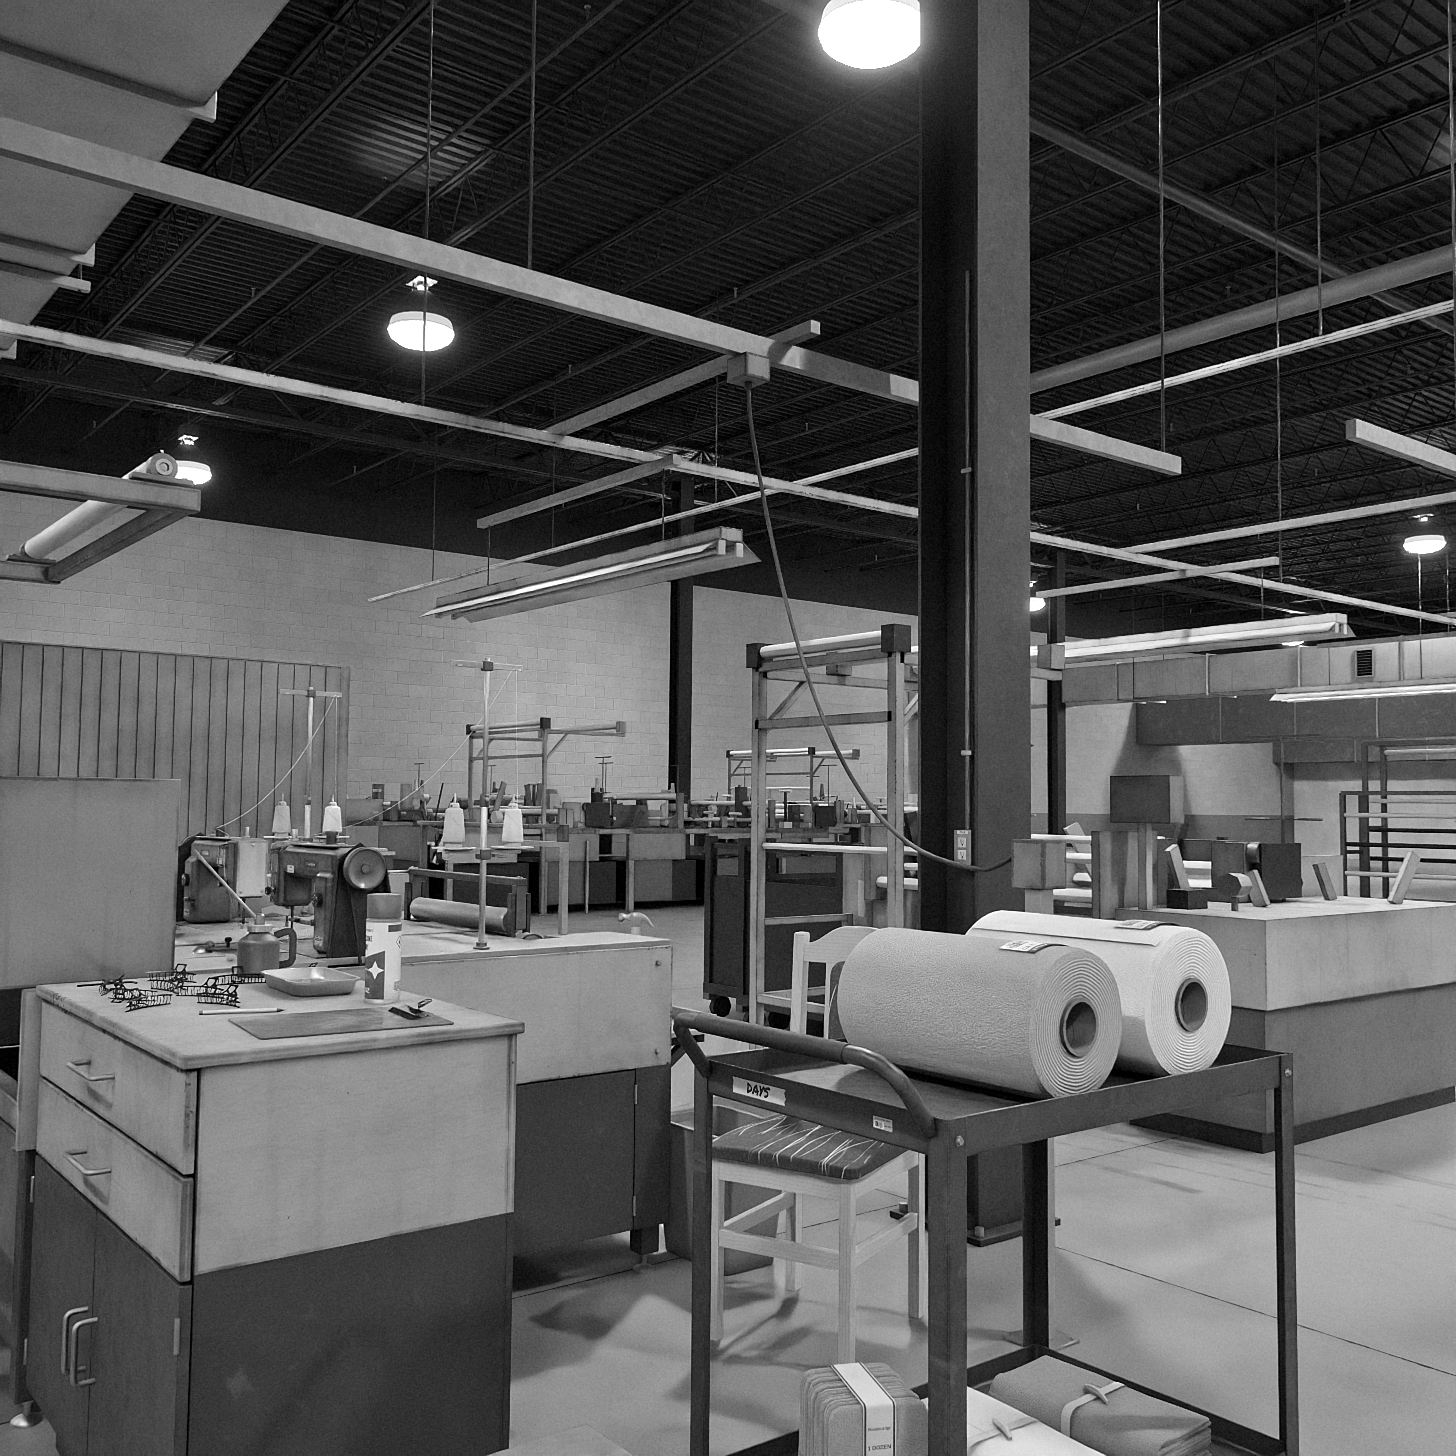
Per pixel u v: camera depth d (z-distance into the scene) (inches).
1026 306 171.45
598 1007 142.85
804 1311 135.58
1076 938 92.87
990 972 83.23
